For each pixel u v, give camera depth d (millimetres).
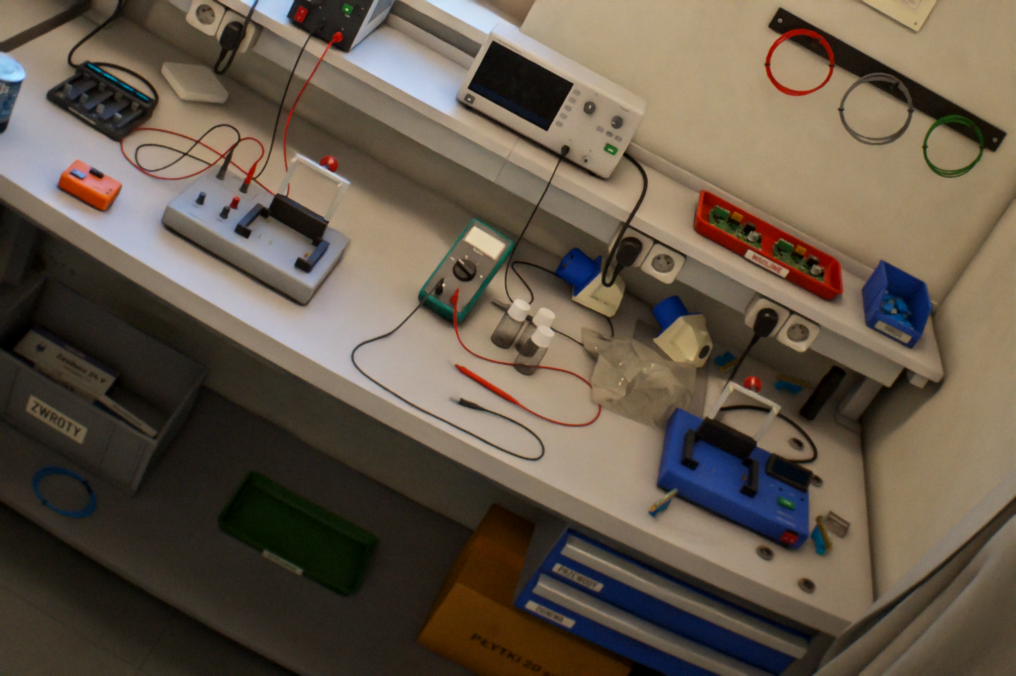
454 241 2526
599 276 2515
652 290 2683
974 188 2534
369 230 2404
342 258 2270
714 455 2168
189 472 2553
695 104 2569
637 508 2004
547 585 2018
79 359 2597
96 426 2355
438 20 2568
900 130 2487
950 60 2477
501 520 2598
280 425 2902
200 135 2404
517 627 2359
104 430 2355
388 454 2879
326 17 2342
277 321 2003
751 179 2592
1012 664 1501
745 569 1975
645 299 2690
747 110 2558
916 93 2494
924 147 2485
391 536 2685
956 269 2581
